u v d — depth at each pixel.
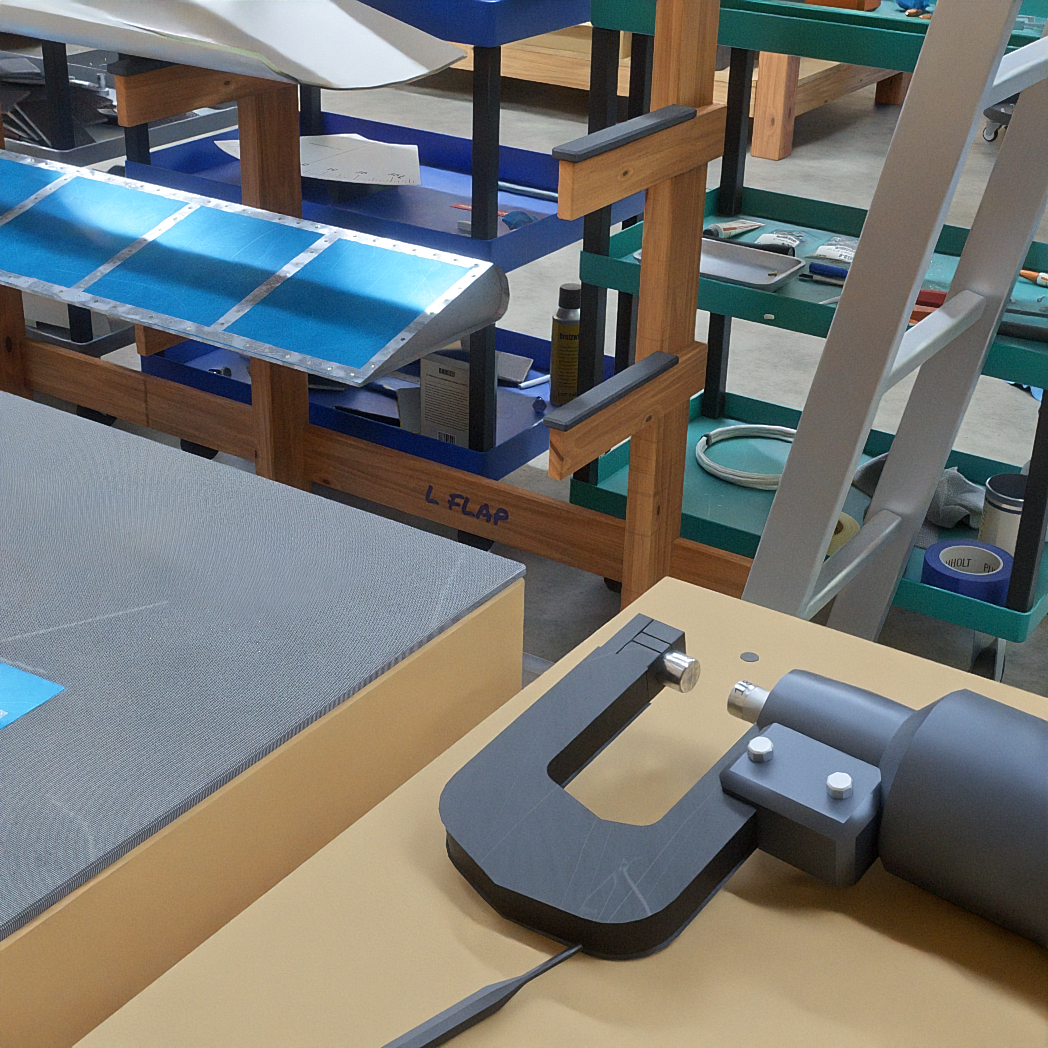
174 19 2.008
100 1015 0.570
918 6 2.280
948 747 0.493
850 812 0.497
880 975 0.489
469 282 2.074
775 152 4.869
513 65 5.252
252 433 2.625
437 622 0.691
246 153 2.326
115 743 0.608
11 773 0.590
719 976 0.487
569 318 2.716
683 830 0.507
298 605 0.700
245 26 2.021
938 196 1.527
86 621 0.684
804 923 0.509
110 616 0.688
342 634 0.680
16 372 2.873
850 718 0.523
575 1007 0.474
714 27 1.956
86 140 2.841
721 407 2.752
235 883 0.617
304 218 2.496
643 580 2.214
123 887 0.562
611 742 0.564
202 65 1.961
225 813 0.600
